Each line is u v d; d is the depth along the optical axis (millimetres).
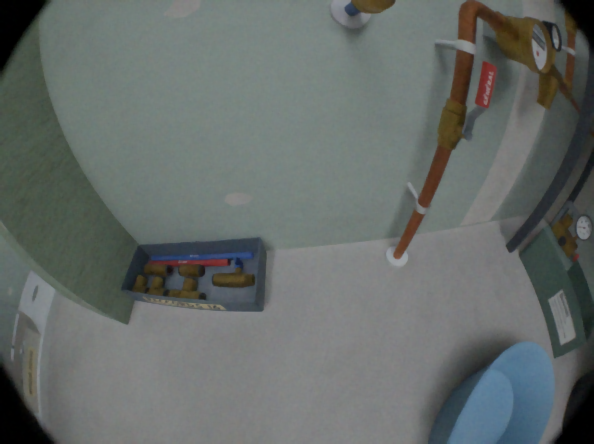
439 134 185
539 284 226
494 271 320
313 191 316
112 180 251
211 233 381
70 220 187
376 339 284
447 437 86
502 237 379
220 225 364
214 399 217
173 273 396
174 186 285
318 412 206
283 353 283
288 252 428
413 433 146
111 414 116
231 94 194
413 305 316
